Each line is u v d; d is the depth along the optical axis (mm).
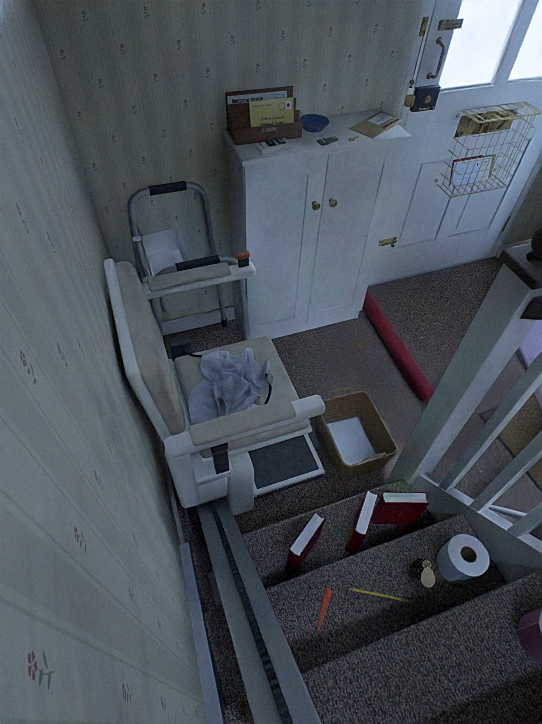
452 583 1291
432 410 1399
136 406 1206
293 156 1601
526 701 963
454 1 1640
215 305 2359
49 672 208
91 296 805
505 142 2213
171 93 1545
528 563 1195
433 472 1937
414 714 944
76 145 1565
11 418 245
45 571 236
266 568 1489
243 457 1450
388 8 1579
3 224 333
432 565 1320
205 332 2398
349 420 2065
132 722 331
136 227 1788
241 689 1123
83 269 789
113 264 1133
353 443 1994
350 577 1292
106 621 332
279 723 733
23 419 264
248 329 1764
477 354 1140
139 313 1032
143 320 1022
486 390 1261
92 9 1311
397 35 1657
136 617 449
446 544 1289
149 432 1490
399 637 1030
